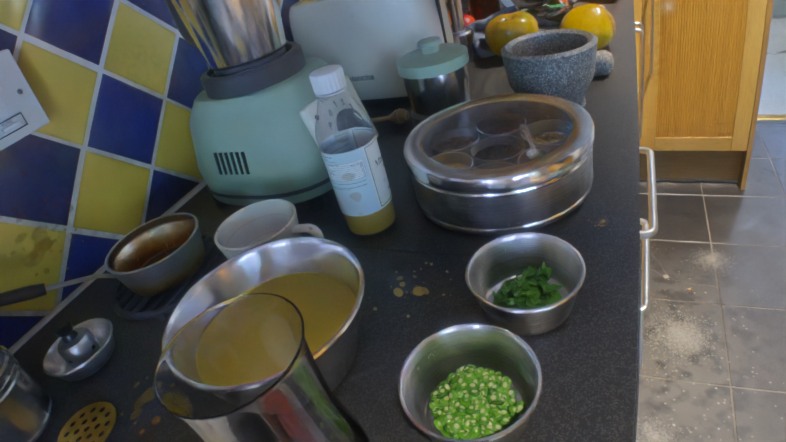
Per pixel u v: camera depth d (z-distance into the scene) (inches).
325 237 21.28
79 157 22.17
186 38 24.15
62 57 21.04
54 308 21.29
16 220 19.64
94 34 22.37
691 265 61.17
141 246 21.64
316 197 23.93
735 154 70.13
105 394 16.23
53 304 21.20
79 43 21.72
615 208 18.19
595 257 16.30
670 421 45.25
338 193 19.64
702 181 74.89
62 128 21.28
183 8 20.10
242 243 20.05
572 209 18.35
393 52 30.16
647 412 46.70
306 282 16.46
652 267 62.69
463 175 17.47
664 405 46.79
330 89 17.39
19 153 19.59
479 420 11.58
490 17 42.13
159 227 21.94
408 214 21.24
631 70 28.65
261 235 20.56
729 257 60.50
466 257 17.94
